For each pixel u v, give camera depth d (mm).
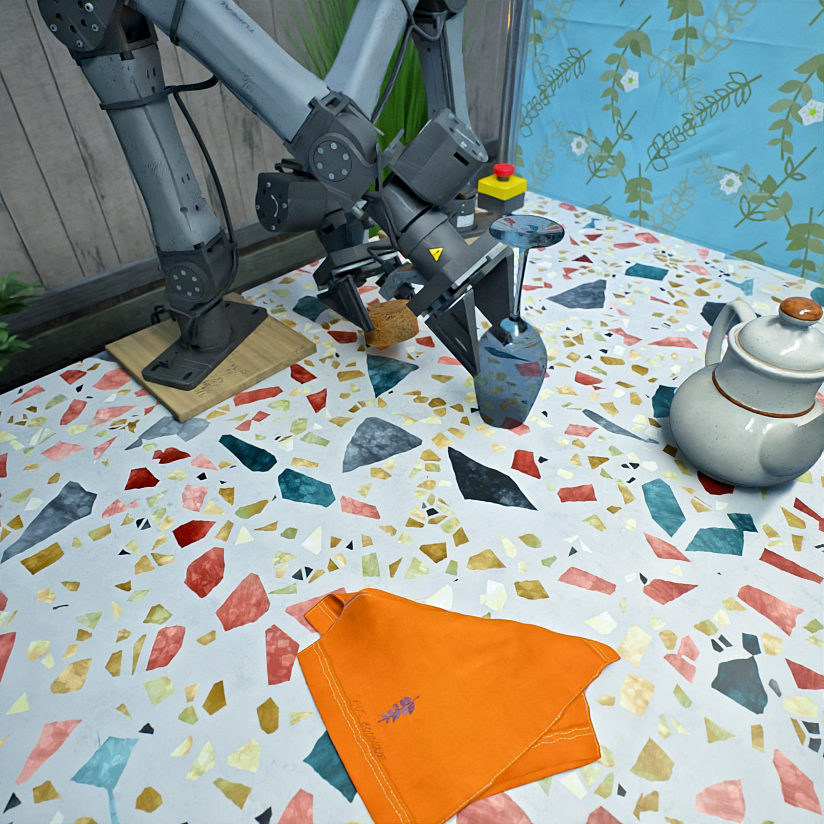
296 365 759
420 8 757
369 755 407
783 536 549
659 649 466
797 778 396
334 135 525
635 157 1028
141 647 470
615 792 391
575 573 520
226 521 567
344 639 462
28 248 1935
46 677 452
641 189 1047
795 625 481
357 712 428
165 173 598
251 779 398
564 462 624
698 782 395
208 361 725
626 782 395
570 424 670
